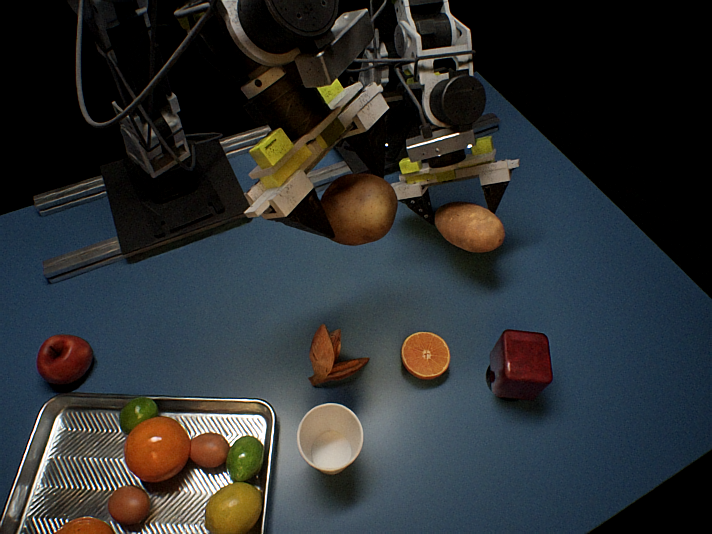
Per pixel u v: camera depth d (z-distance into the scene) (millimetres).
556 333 753
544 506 611
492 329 755
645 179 2066
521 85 2434
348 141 505
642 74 2514
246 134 962
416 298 786
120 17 550
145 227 816
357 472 632
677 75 2517
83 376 701
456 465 639
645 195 2012
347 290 793
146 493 593
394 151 917
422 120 619
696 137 2232
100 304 770
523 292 795
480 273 815
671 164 2123
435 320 763
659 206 1977
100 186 878
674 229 1908
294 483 623
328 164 959
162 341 735
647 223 1923
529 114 2302
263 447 621
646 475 633
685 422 674
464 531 594
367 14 393
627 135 2229
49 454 636
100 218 872
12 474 622
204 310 767
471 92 597
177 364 715
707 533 1289
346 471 633
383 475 631
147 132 704
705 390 701
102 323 751
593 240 860
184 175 812
